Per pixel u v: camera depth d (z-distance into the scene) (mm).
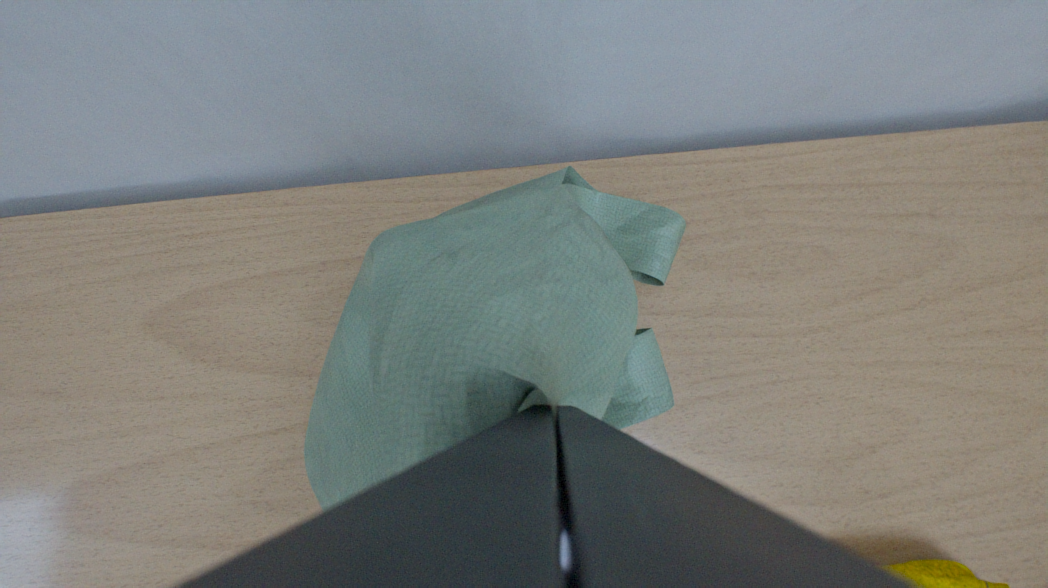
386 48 231
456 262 133
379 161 342
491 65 251
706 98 300
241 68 235
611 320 137
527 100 285
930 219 313
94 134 276
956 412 276
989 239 308
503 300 111
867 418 276
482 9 213
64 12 192
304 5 201
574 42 240
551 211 197
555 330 110
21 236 328
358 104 274
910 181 322
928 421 275
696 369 288
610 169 331
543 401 123
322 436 231
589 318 131
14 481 279
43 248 325
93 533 269
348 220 325
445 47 235
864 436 274
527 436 65
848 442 273
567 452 55
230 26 208
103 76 230
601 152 360
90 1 188
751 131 348
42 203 354
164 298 311
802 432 275
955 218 313
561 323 115
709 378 286
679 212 320
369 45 228
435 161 350
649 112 311
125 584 260
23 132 267
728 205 320
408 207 326
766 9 228
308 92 259
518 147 341
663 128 333
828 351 289
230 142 299
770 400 281
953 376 282
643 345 253
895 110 336
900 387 281
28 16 192
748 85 290
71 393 294
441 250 143
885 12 237
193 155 310
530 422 78
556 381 101
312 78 248
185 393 292
